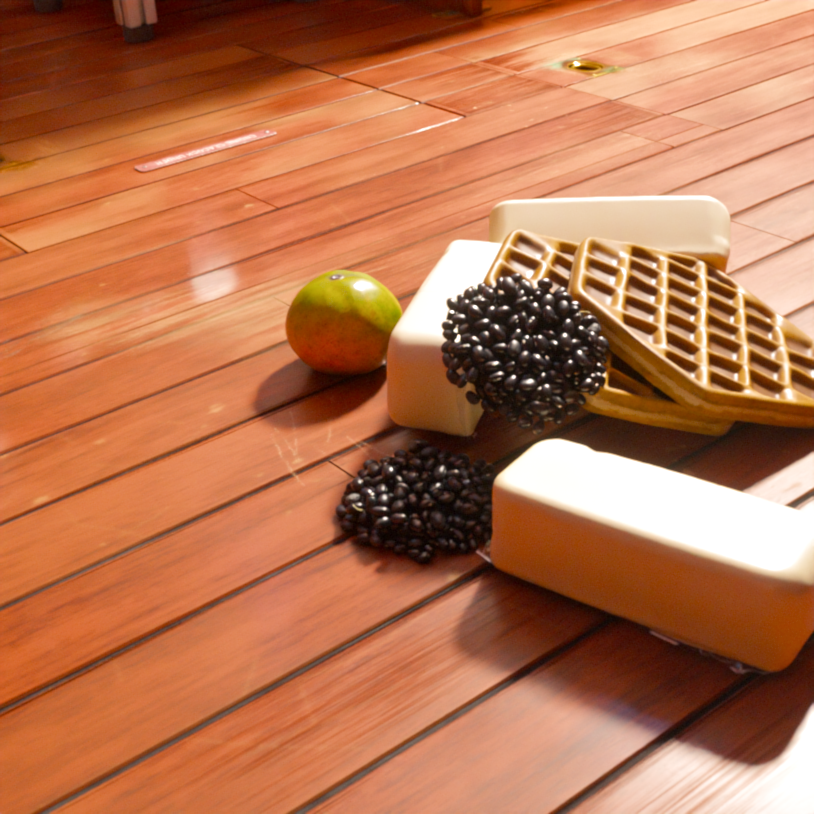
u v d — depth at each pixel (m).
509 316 0.775
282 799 0.581
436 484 0.761
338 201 1.206
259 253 1.112
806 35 1.608
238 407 0.885
